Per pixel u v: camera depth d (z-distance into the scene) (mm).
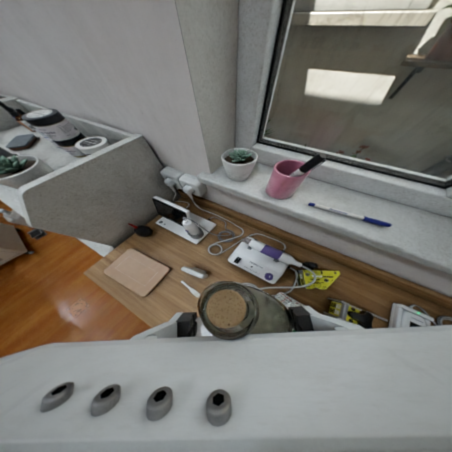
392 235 279
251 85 259
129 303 416
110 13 179
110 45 214
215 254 472
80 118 439
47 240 1437
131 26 180
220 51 210
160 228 552
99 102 348
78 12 195
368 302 403
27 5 221
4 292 1183
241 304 62
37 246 1404
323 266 459
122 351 58
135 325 1039
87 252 1356
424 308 392
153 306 411
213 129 296
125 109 325
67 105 436
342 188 350
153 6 155
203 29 177
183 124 282
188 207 605
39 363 54
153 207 555
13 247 1243
